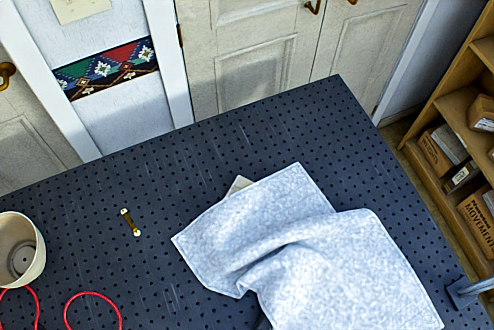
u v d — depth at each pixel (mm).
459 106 1483
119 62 895
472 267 1591
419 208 839
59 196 859
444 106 1481
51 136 1150
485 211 1442
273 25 1011
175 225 826
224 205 816
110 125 1076
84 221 828
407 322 714
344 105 979
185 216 836
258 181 849
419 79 1680
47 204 847
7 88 916
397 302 735
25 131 1093
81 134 1033
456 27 1409
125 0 756
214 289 755
